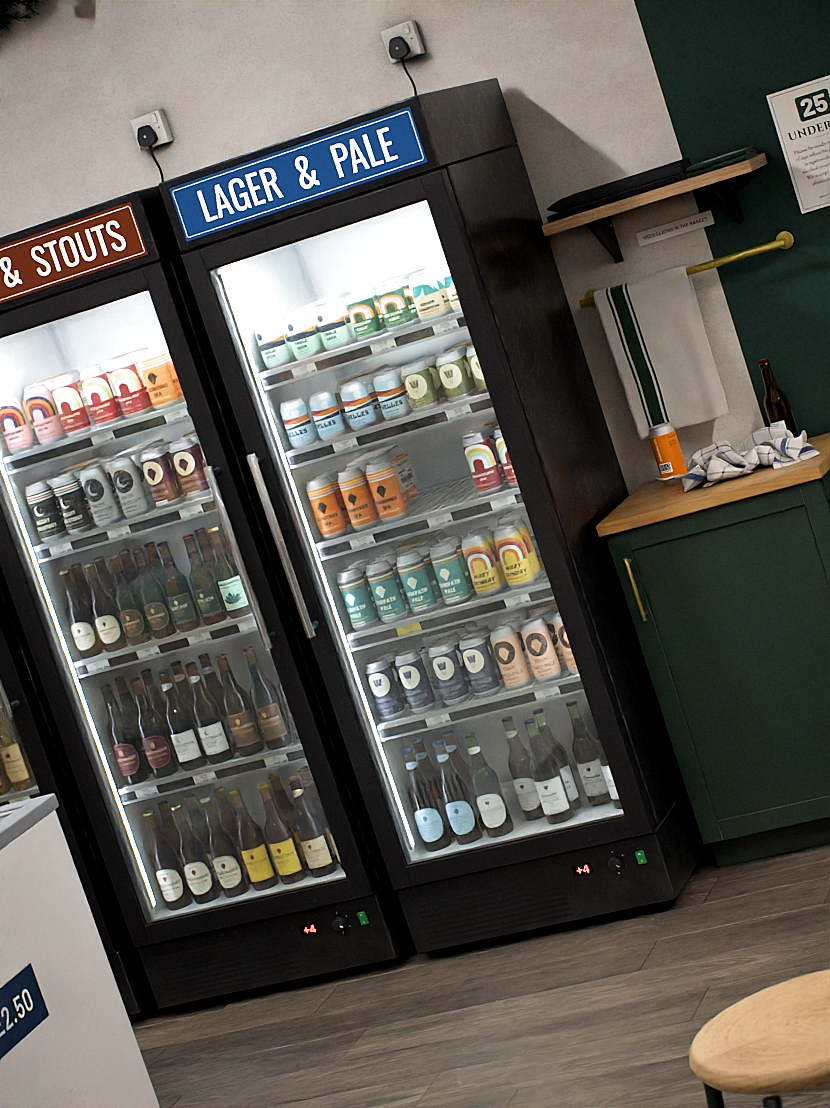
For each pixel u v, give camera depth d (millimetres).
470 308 5983
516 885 6290
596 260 6599
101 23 6861
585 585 6139
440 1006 6050
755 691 6236
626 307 6506
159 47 6827
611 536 6249
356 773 6339
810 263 6435
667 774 6356
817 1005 3283
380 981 6396
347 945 6468
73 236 6248
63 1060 5039
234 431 6336
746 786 6297
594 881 6225
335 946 6479
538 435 6098
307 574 6259
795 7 6306
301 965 6520
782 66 6347
